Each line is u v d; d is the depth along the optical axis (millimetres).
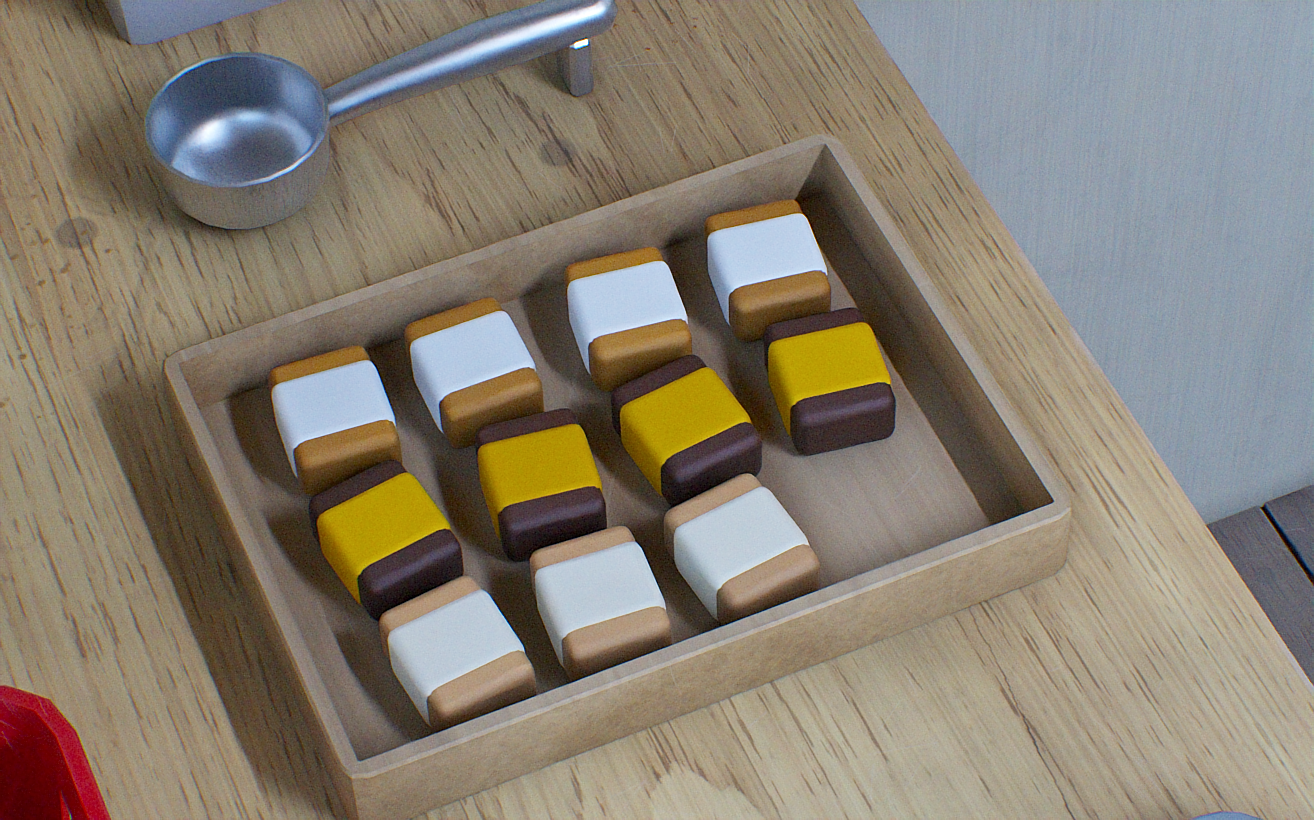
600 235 1102
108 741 1015
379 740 1005
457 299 1096
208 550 1057
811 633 1011
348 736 1006
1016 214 1839
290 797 1001
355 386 1061
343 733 979
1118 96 1799
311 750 1011
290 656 996
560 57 1167
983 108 1760
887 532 1047
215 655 1033
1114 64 1778
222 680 1027
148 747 1013
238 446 1073
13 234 1138
